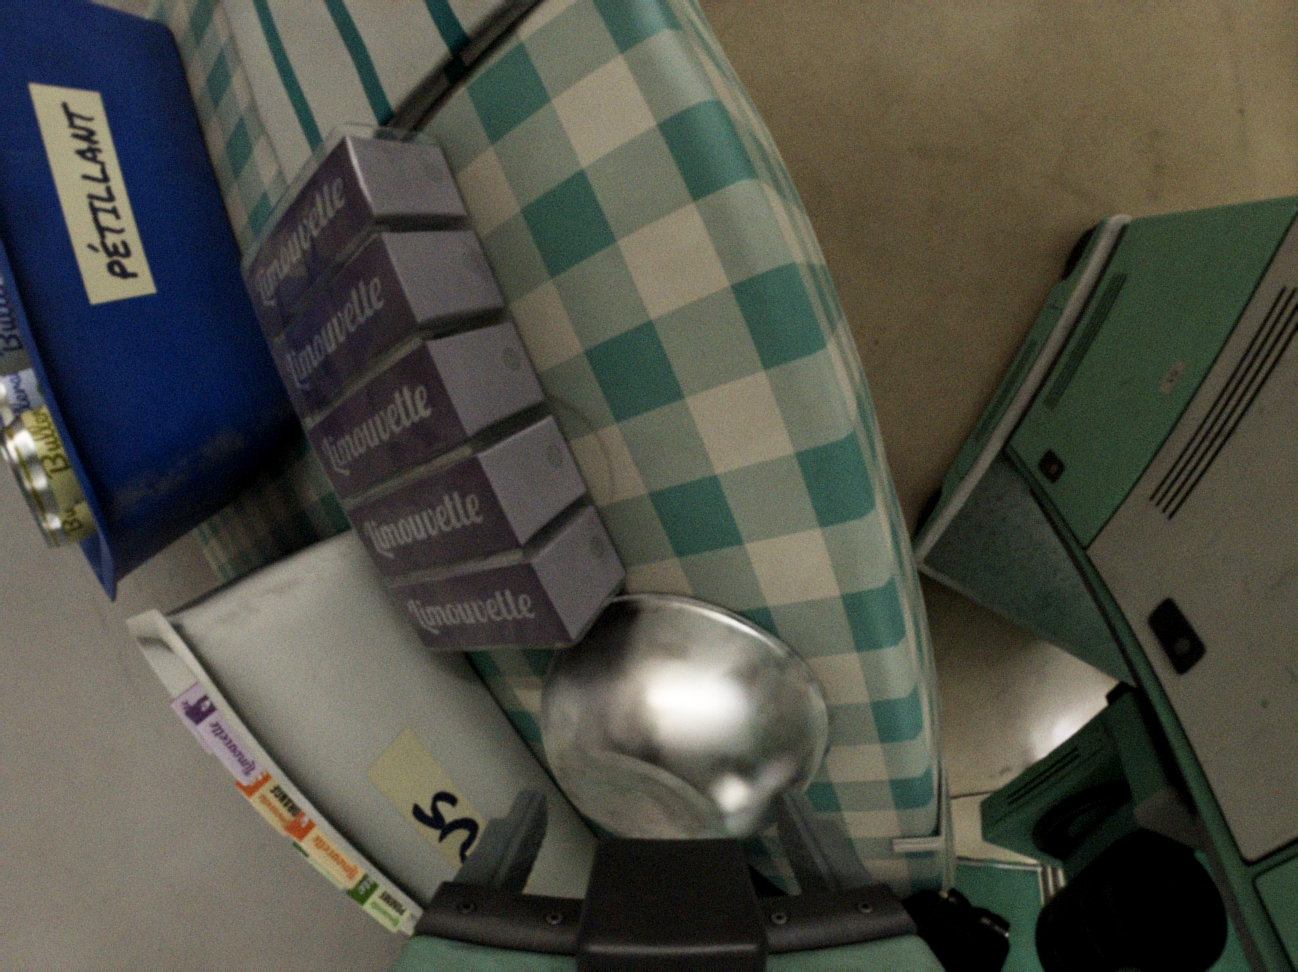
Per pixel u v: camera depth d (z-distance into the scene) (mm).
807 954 76
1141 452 317
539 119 156
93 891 300
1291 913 83
